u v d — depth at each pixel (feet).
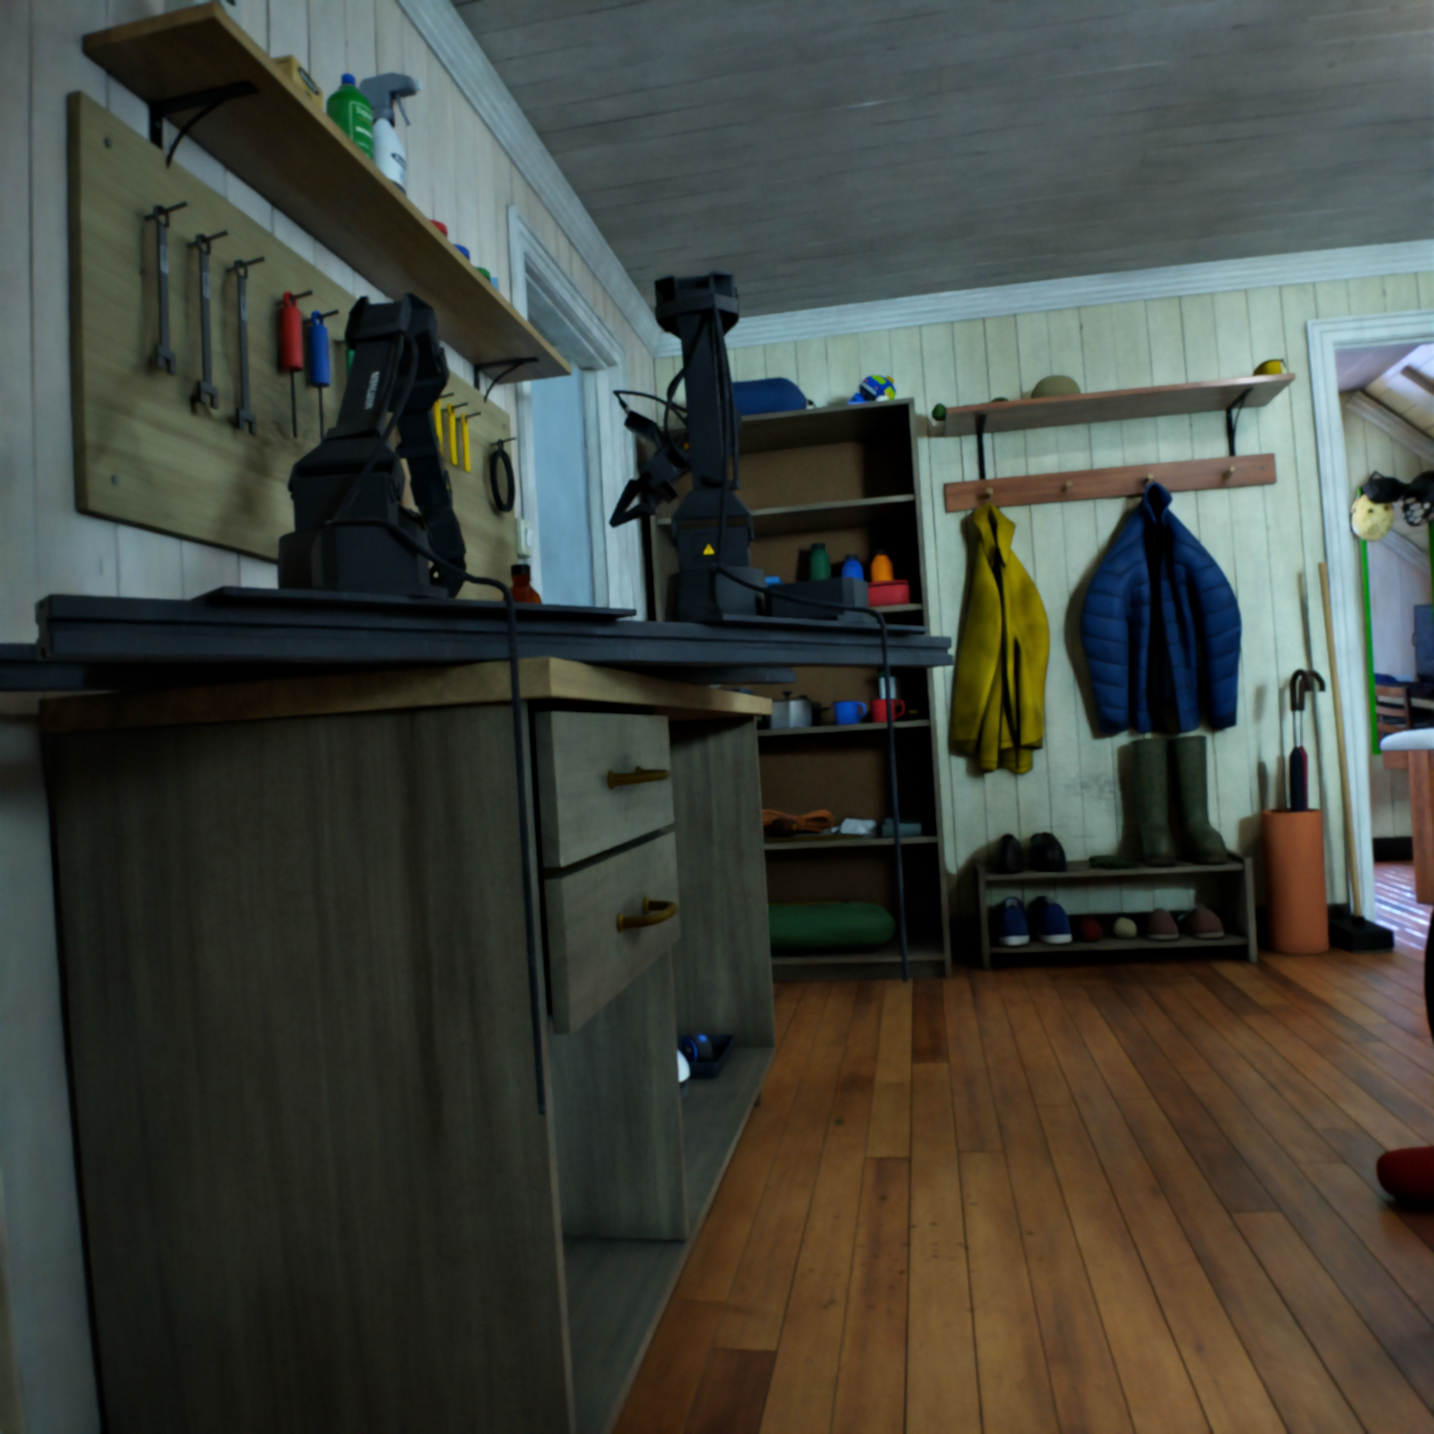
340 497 3.171
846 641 4.148
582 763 3.318
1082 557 11.586
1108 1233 5.087
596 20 6.848
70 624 2.214
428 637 2.845
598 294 10.254
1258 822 11.247
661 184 9.033
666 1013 4.524
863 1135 6.601
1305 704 11.160
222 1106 3.176
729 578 4.073
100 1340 3.263
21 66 3.341
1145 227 10.308
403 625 2.767
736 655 3.687
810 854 12.043
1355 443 16.154
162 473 3.891
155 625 2.341
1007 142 8.645
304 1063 3.124
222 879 3.175
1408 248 10.826
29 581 3.319
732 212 9.611
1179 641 11.194
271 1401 3.150
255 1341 3.159
